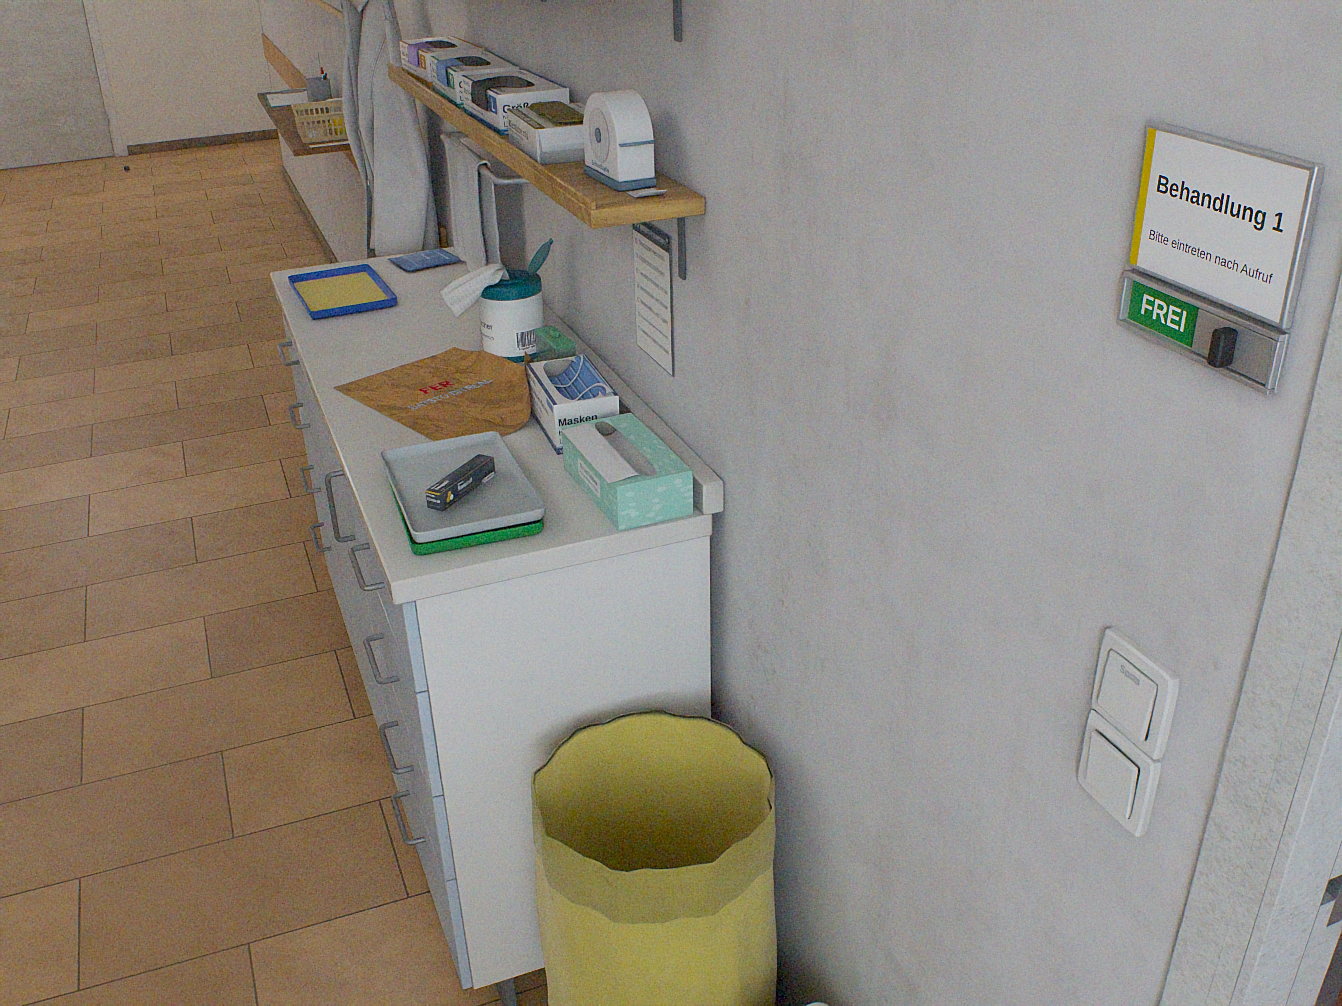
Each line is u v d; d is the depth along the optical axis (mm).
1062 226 963
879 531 1347
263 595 3297
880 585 1370
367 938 2236
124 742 2751
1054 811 1134
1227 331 802
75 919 2281
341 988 2135
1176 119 829
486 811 1851
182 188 7529
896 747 1410
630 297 1966
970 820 1284
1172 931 1004
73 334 5197
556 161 1793
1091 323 955
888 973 1552
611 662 1817
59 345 5081
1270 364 783
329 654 3047
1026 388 1050
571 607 1746
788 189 1386
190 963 2187
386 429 2046
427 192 3099
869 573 1389
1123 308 905
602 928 1596
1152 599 951
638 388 2019
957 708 1265
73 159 8367
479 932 1955
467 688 1739
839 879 1642
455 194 2603
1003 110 1001
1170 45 819
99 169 8116
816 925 1753
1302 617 805
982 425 1123
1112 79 877
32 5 7866
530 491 1767
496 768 1822
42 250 6391
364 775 2641
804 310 1409
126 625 3179
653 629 1820
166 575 3400
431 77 2440
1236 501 849
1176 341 867
